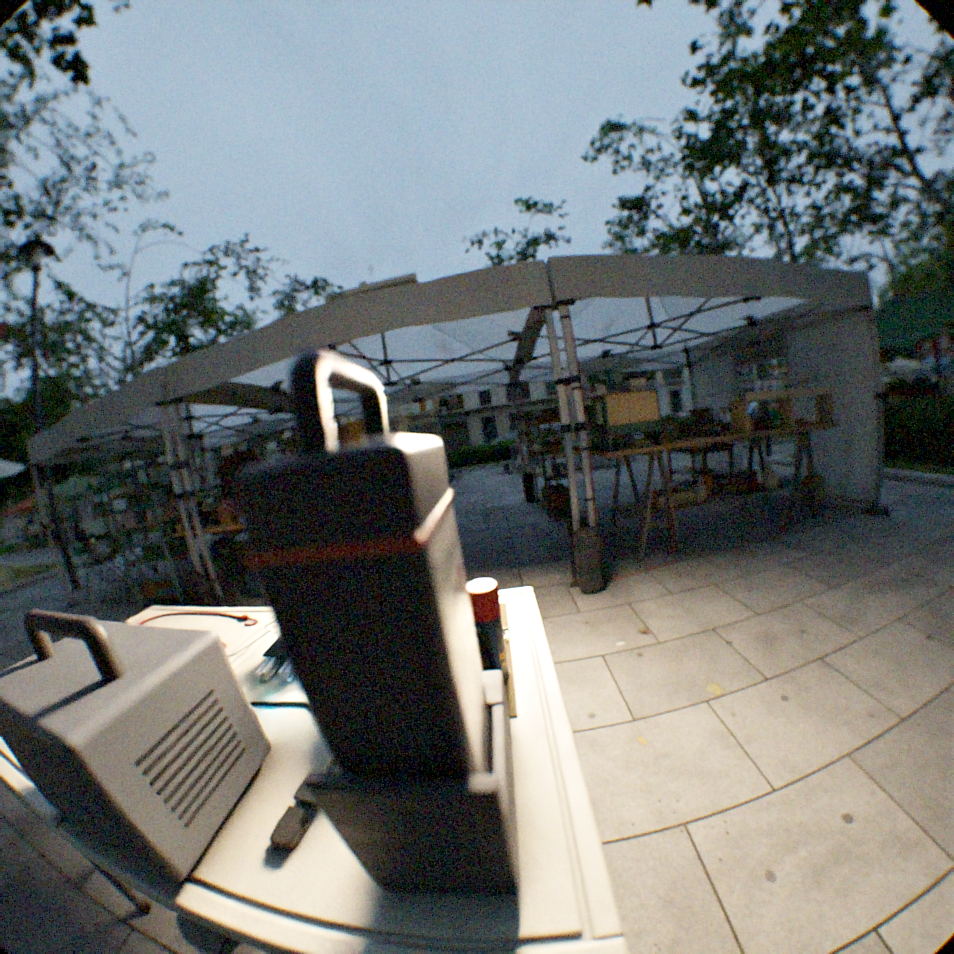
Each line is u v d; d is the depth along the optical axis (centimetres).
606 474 628.1
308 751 30.5
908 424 240.2
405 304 180.0
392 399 486.1
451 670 13.7
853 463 204.1
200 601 206.4
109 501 224.1
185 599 258.7
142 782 14.2
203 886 13.6
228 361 190.8
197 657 23.7
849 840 31.3
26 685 14.3
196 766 19.3
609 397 203.6
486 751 19.6
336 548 12.3
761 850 40.3
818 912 22.1
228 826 19.7
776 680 87.8
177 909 11.3
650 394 201.5
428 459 16.0
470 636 21.0
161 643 23.8
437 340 399.7
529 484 479.3
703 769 67.8
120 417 197.9
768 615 124.0
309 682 13.6
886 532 149.3
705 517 279.6
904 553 120.2
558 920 12.7
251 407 304.7
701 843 48.1
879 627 85.3
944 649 57.6
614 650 134.7
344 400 489.9
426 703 13.4
